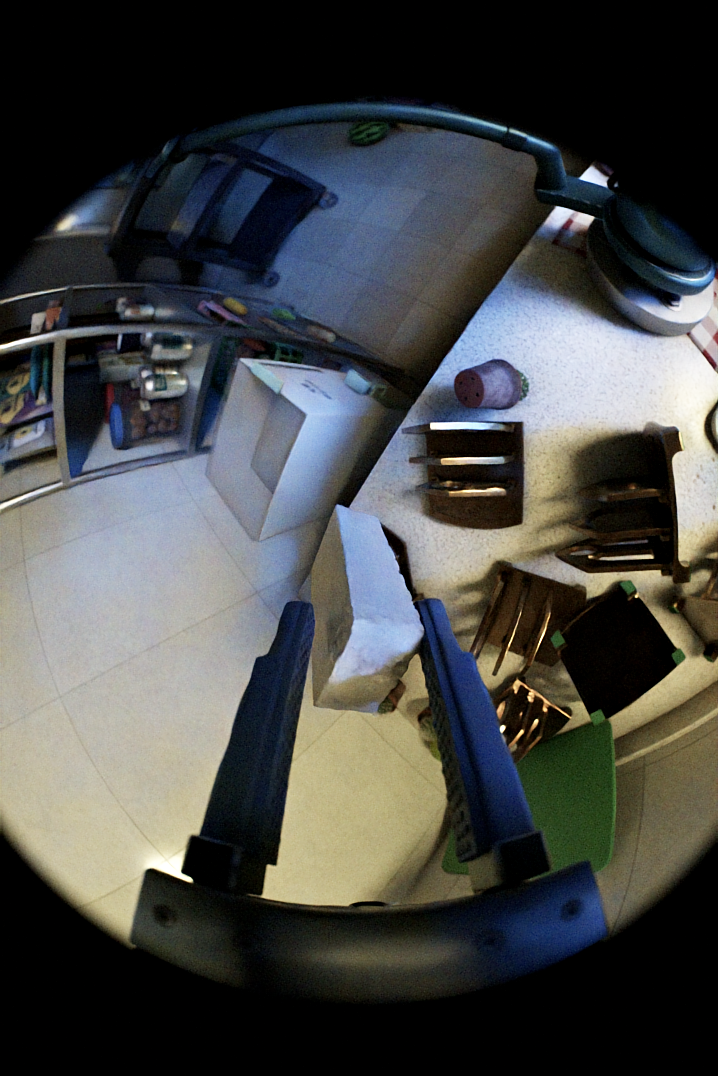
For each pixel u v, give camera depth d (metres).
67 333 0.245
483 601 0.391
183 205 0.651
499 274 0.734
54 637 0.319
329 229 0.983
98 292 0.914
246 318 0.894
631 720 0.283
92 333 0.289
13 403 0.346
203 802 0.309
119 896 0.116
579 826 0.210
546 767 0.339
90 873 0.116
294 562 0.712
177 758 0.335
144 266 1.017
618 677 0.221
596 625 0.270
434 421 0.350
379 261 0.957
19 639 0.267
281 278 1.271
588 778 0.259
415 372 1.106
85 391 0.683
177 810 0.279
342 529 0.152
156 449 0.707
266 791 0.052
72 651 0.330
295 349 0.799
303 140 0.625
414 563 0.440
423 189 0.651
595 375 0.217
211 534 0.640
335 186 0.813
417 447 0.377
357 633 0.097
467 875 0.279
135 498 0.581
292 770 0.412
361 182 0.744
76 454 0.541
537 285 0.208
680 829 0.087
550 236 0.163
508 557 0.352
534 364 0.254
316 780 0.417
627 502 0.241
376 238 0.902
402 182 0.666
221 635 0.511
